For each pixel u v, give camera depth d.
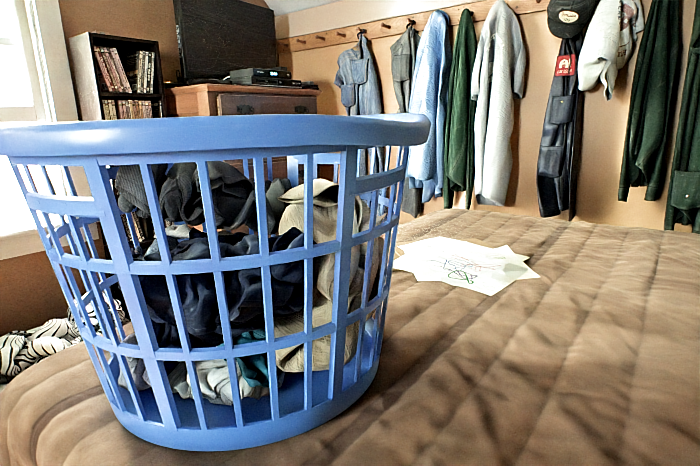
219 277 0.428
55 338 1.717
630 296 0.920
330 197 0.715
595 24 1.675
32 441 0.594
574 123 1.858
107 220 0.408
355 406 0.605
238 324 0.528
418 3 2.277
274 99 2.274
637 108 1.680
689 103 1.608
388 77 2.484
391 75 2.470
